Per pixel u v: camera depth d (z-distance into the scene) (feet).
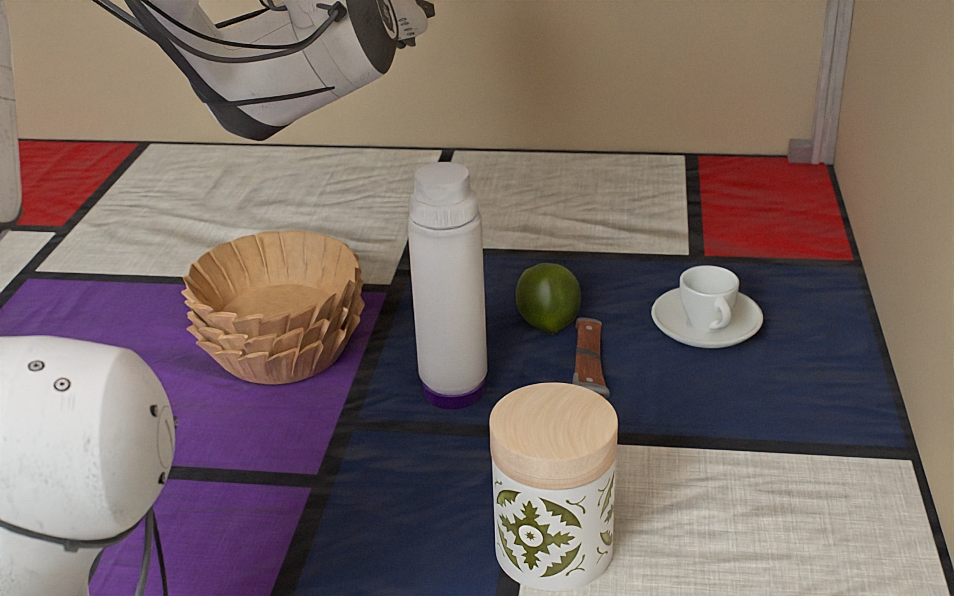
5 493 1.838
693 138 5.498
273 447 3.724
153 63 5.671
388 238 4.909
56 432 1.843
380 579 3.206
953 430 3.213
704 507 3.409
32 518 1.869
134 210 5.223
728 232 4.847
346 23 3.209
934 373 3.437
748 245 4.746
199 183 5.443
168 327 4.366
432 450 3.682
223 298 4.183
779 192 5.147
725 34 5.225
